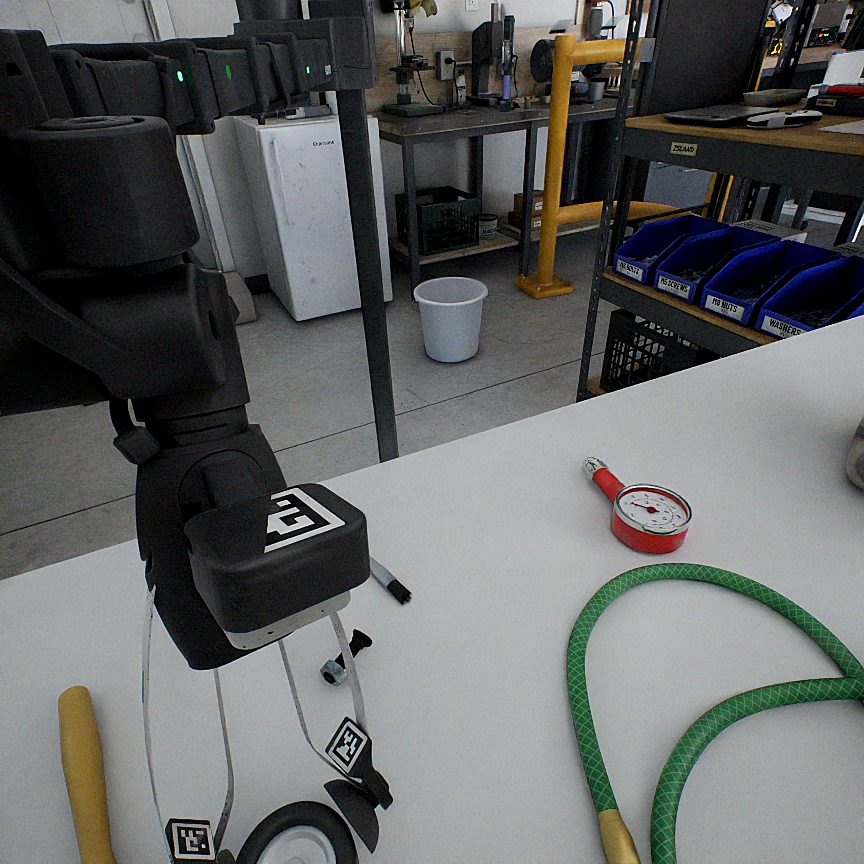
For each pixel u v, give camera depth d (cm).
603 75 315.4
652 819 31.3
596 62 239.2
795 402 65.5
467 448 61.0
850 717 36.3
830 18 346.2
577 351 235.6
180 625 23.2
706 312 143.6
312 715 37.6
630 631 41.8
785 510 51.3
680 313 148.6
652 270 157.4
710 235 156.9
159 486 22.0
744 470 56.1
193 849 24.7
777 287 132.7
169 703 38.8
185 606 22.9
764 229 167.5
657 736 35.6
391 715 37.4
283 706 38.2
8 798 34.6
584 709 35.9
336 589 18.6
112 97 28.9
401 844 31.5
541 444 61.0
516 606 43.9
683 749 33.8
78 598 46.6
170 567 22.5
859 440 53.7
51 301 17.5
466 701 37.9
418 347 245.1
